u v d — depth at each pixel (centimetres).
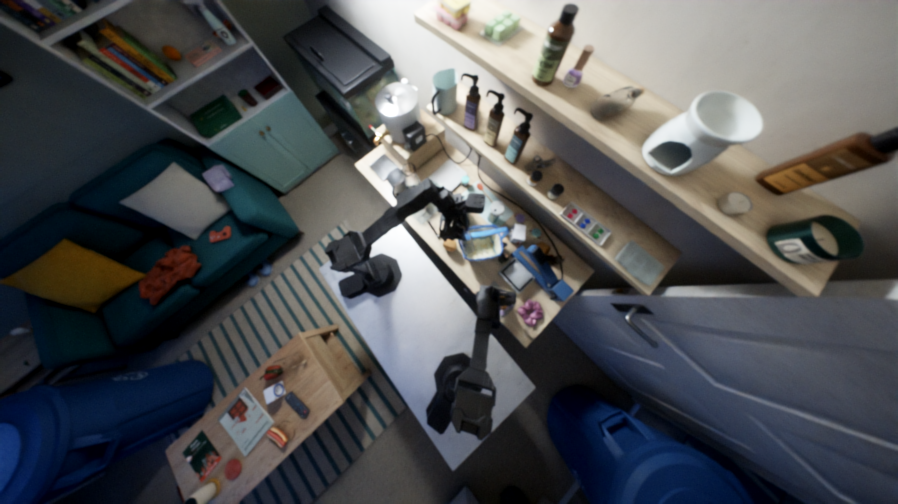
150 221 140.1
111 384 117.3
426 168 114.5
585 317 108.2
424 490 136.2
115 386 117.3
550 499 131.6
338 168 209.5
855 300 28.8
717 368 59.4
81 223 120.7
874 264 34.0
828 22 24.5
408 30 82.3
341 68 96.4
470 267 98.6
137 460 148.0
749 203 32.3
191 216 136.9
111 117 117.3
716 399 69.4
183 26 111.4
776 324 39.1
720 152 29.7
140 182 125.1
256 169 165.0
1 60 87.0
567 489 132.6
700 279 60.3
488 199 107.5
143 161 121.8
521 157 70.1
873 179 29.0
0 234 118.0
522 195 102.3
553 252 98.6
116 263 131.3
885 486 43.8
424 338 91.1
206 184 148.2
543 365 153.3
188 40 115.8
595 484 88.7
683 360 69.1
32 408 93.7
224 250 144.5
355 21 107.1
